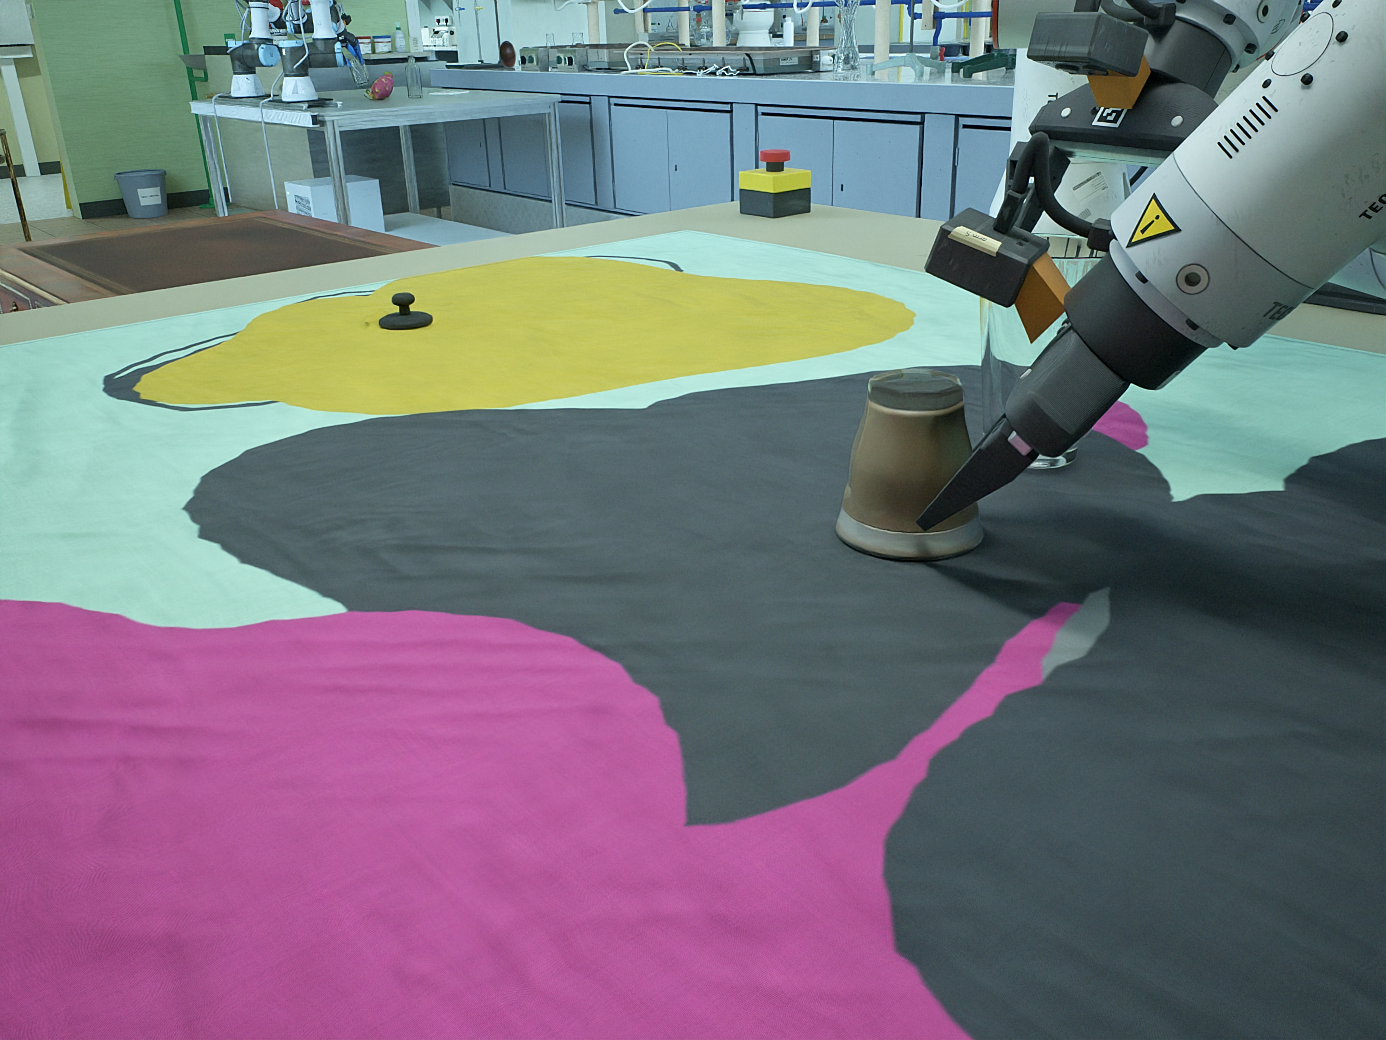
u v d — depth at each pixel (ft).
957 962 1.079
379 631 1.697
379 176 20.677
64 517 2.130
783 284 3.767
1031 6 2.459
